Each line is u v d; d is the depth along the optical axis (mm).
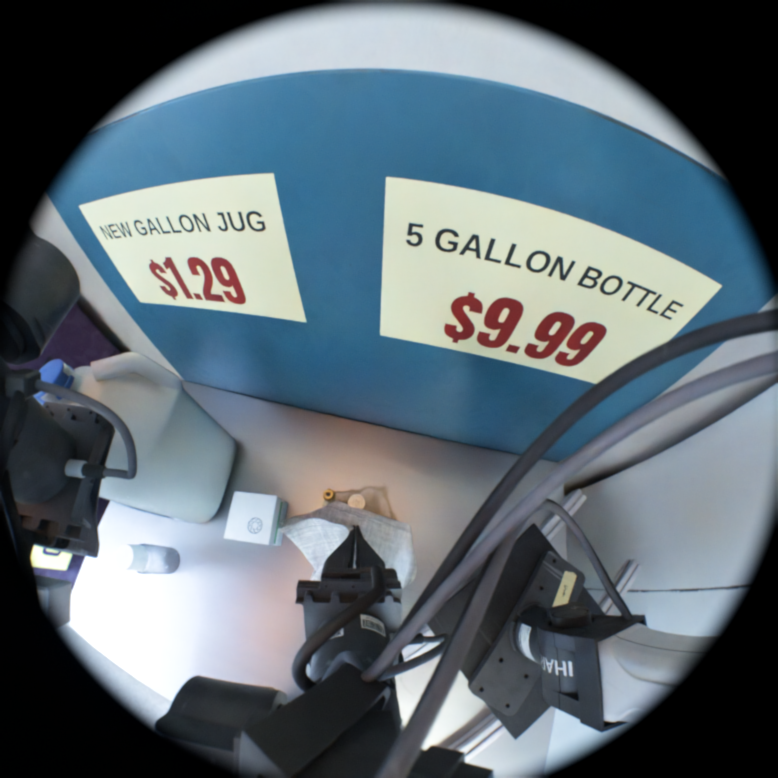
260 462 383
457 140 116
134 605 252
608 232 132
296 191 156
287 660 249
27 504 91
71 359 353
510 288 186
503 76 103
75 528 105
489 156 119
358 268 202
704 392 50
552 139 102
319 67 113
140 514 320
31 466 84
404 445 412
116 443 187
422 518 354
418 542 337
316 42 99
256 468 378
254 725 53
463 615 72
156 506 231
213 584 287
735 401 243
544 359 236
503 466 401
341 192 153
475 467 398
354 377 331
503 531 82
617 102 92
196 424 283
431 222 160
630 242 131
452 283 195
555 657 153
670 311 156
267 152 134
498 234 156
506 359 249
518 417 327
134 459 124
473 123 106
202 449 295
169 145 127
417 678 247
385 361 292
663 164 89
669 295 147
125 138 118
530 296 187
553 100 86
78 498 113
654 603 271
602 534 436
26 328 77
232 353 343
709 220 98
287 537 330
